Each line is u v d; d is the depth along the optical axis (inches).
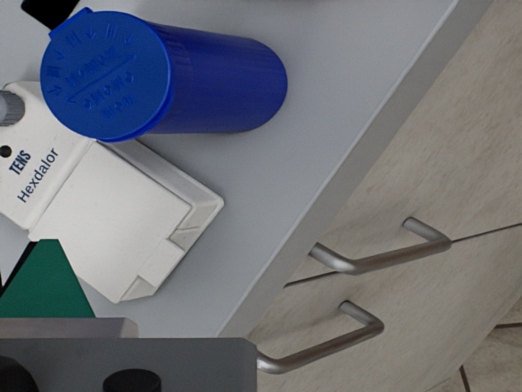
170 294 16.68
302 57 15.10
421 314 32.69
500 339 50.88
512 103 23.40
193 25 16.01
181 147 16.32
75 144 16.09
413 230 23.63
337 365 29.11
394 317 30.13
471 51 19.02
